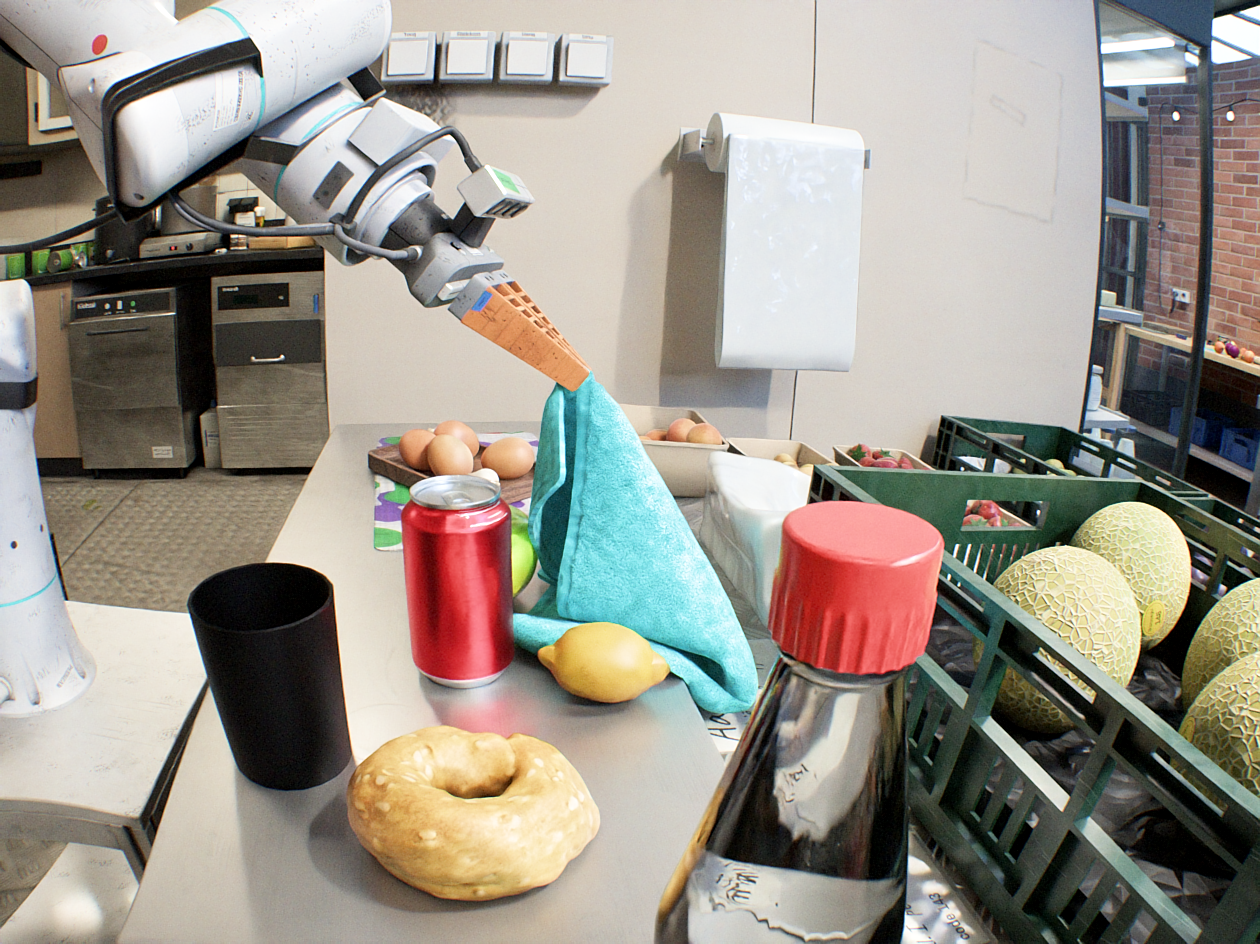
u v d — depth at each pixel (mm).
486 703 457
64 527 2353
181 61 327
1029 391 1340
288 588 398
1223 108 3465
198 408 3110
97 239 2762
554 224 1080
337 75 445
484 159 1032
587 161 1065
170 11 374
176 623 799
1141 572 562
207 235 2872
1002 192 1218
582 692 449
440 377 1105
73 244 3022
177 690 673
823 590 141
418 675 480
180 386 2861
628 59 1033
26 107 2495
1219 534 578
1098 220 1279
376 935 270
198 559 2278
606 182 1079
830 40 1083
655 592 506
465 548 437
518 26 985
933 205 1197
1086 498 678
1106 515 618
